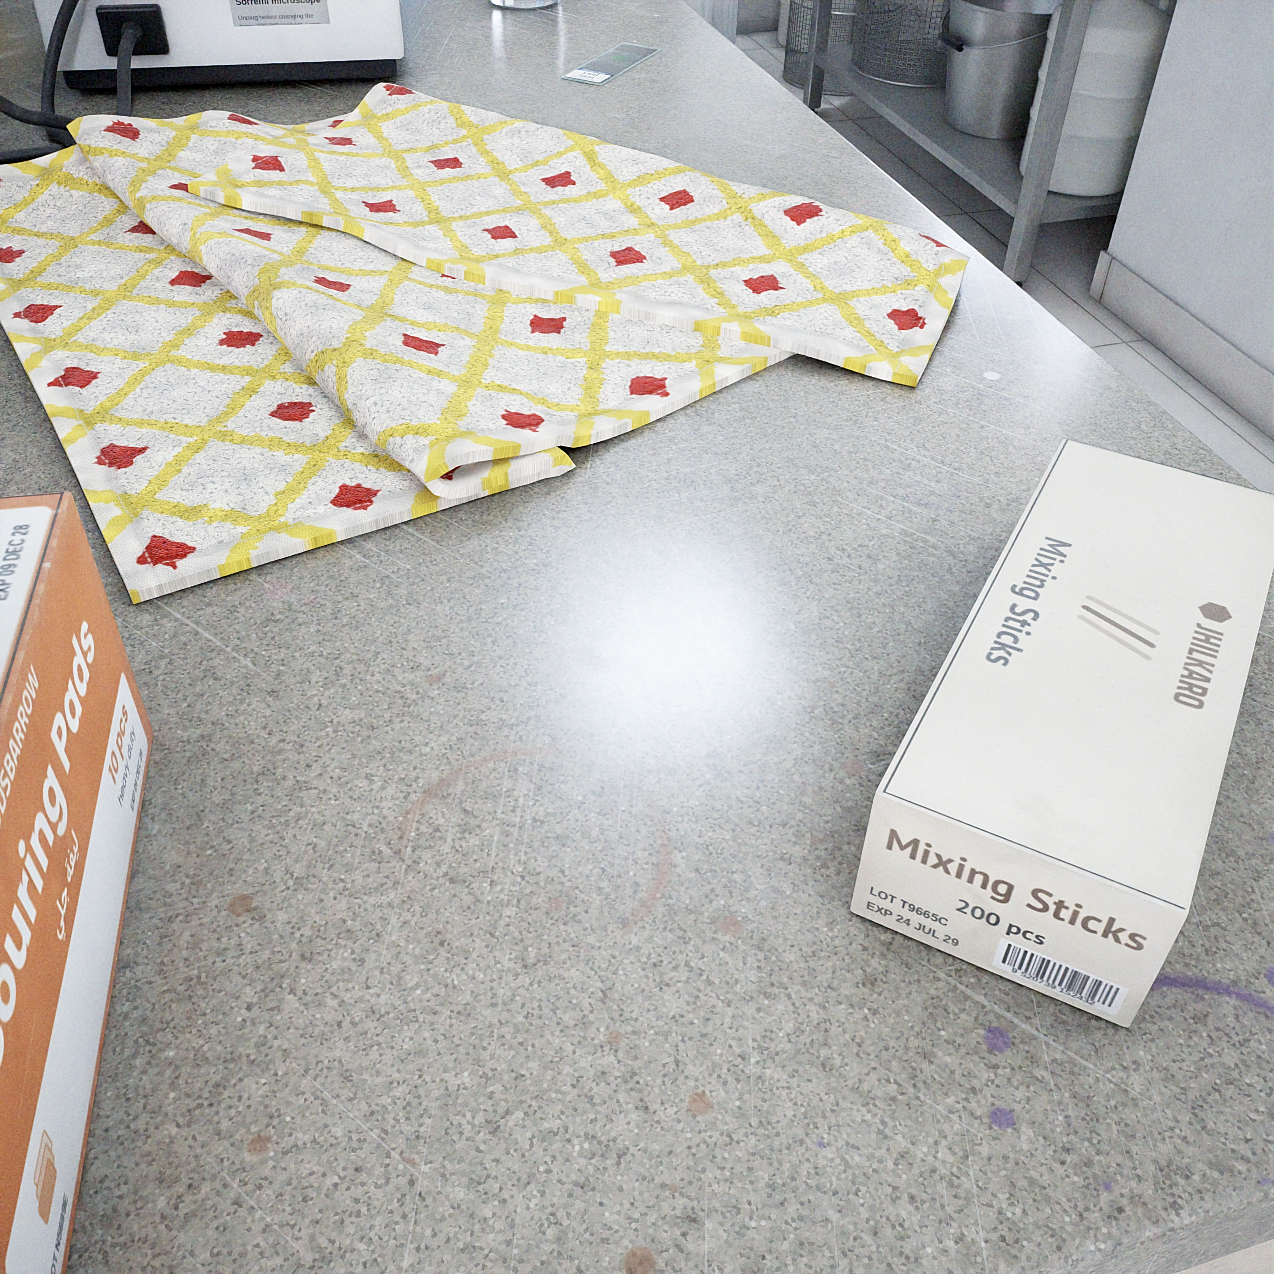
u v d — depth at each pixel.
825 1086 0.248
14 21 0.773
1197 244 2.119
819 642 0.348
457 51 0.743
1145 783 0.255
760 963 0.269
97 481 0.392
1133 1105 0.246
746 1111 0.243
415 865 0.287
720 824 0.298
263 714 0.323
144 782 0.304
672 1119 0.242
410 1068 0.249
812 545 0.382
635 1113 0.243
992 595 0.300
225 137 0.579
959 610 0.359
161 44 0.654
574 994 0.262
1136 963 0.245
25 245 0.522
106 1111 0.241
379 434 0.397
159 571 0.359
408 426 0.392
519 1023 0.257
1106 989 0.253
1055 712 0.270
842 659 0.343
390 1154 0.236
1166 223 2.182
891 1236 0.226
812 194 0.588
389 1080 0.247
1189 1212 0.230
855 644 0.348
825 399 0.447
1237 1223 0.238
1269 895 0.285
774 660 0.342
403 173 0.577
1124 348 2.252
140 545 0.368
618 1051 0.253
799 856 0.291
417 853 0.290
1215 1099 0.247
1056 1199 0.231
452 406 0.405
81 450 0.405
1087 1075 0.250
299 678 0.333
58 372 0.444
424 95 0.637
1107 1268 0.232
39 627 0.239
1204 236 2.100
